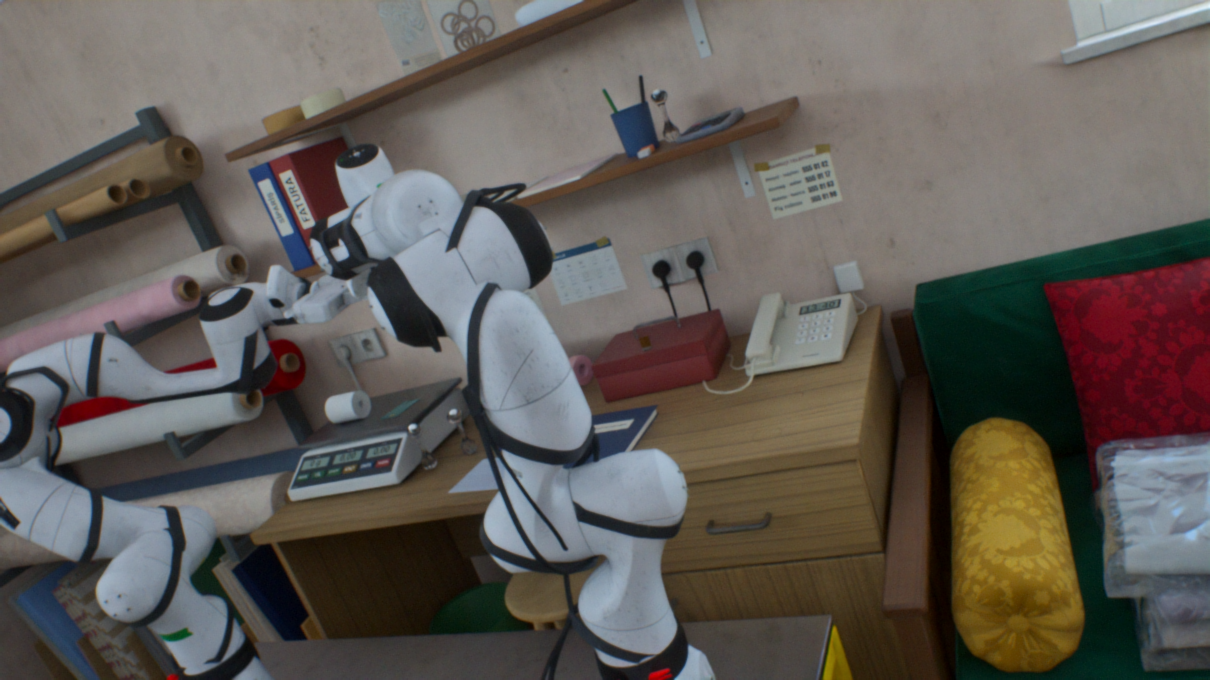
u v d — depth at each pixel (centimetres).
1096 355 143.0
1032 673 119.6
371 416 199.3
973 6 157.1
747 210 185.8
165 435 211.3
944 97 164.6
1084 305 144.8
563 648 140.3
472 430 198.4
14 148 250.5
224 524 222.1
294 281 162.3
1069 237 166.7
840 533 138.8
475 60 172.4
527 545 93.7
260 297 160.5
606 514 101.7
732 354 185.1
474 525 238.3
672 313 201.0
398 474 179.4
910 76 165.1
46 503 138.4
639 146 171.6
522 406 94.7
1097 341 142.8
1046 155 162.5
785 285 189.4
